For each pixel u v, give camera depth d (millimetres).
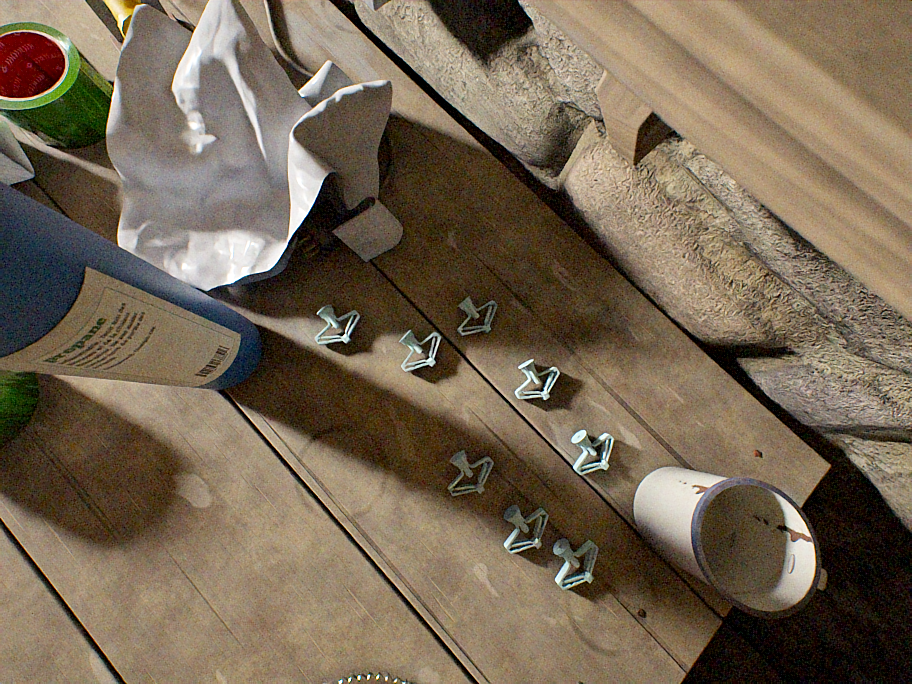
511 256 380
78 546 301
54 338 156
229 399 334
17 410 305
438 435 338
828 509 448
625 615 317
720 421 359
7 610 289
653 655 312
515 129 376
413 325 358
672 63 77
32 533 301
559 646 309
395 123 404
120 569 299
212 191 355
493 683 300
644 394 359
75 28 400
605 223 363
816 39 66
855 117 64
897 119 63
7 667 282
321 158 296
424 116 409
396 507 322
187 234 350
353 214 342
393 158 388
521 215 391
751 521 307
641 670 310
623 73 85
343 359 346
